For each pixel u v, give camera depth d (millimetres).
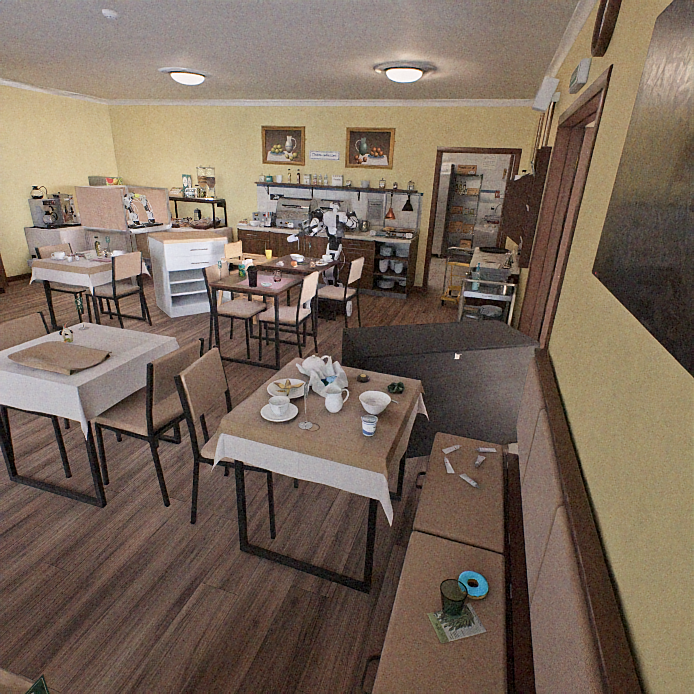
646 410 869
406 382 2234
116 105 7562
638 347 963
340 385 2118
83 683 1574
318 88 5565
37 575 1969
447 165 9084
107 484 2531
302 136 6746
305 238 6602
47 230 6416
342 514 2390
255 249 6924
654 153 825
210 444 2164
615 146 1441
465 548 1624
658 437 799
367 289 6654
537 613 1158
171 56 4256
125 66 4813
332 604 1894
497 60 3860
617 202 1020
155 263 5370
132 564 2041
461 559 1576
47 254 4734
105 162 7734
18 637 1715
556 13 2718
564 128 3034
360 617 1845
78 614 1809
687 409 713
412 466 2807
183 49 3973
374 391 1991
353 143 6565
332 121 6559
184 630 1764
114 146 7848
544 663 1019
